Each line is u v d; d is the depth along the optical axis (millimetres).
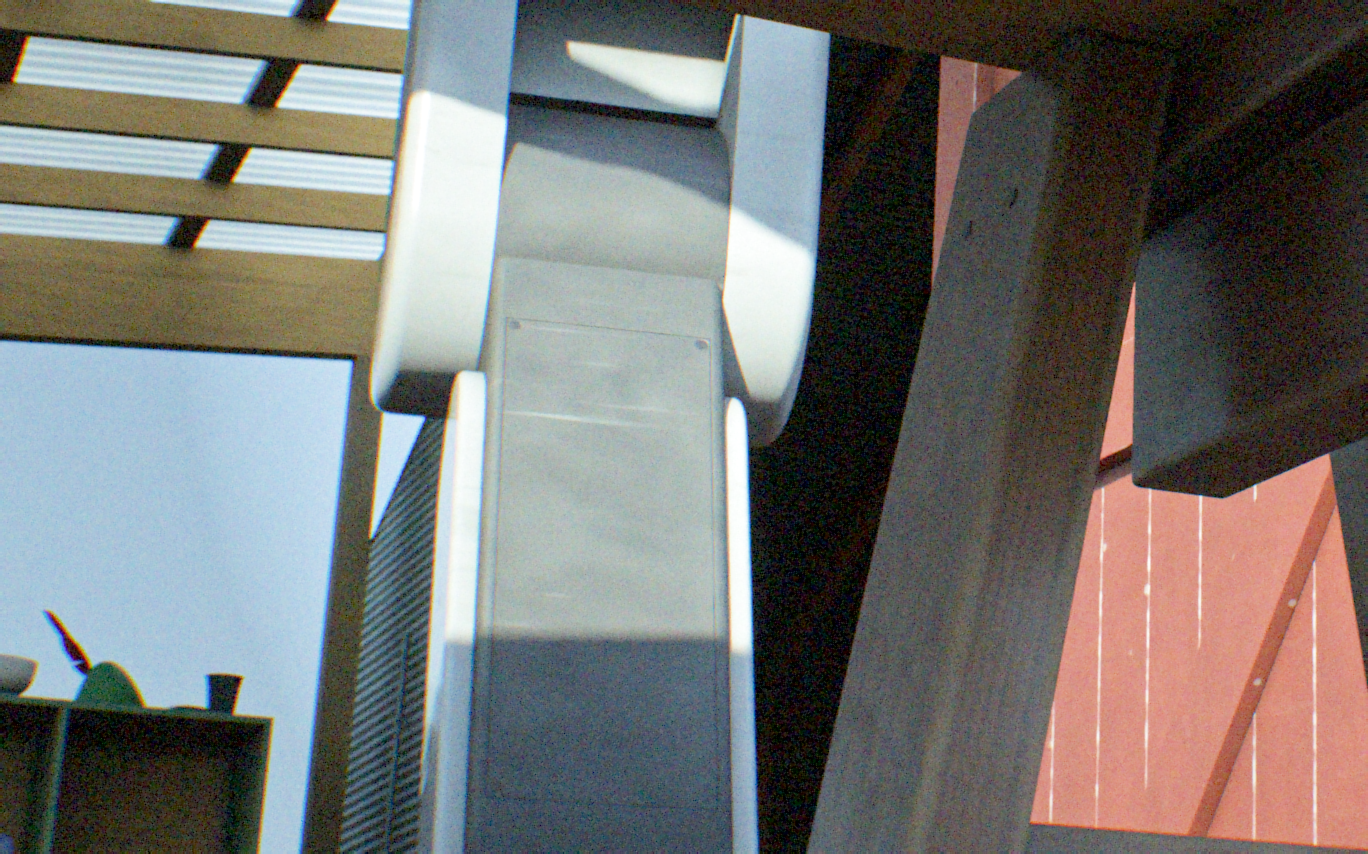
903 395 8136
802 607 8721
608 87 1427
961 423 897
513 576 1216
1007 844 835
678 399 1304
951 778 832
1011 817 838
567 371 1296
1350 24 836
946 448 902
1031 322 885
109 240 7925
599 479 1262
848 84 7087
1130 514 3629
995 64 957
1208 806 3295
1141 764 3493
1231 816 3267
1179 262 972
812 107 1393
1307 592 3188
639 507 1258
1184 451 947
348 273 8205
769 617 8938
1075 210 903
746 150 1377
